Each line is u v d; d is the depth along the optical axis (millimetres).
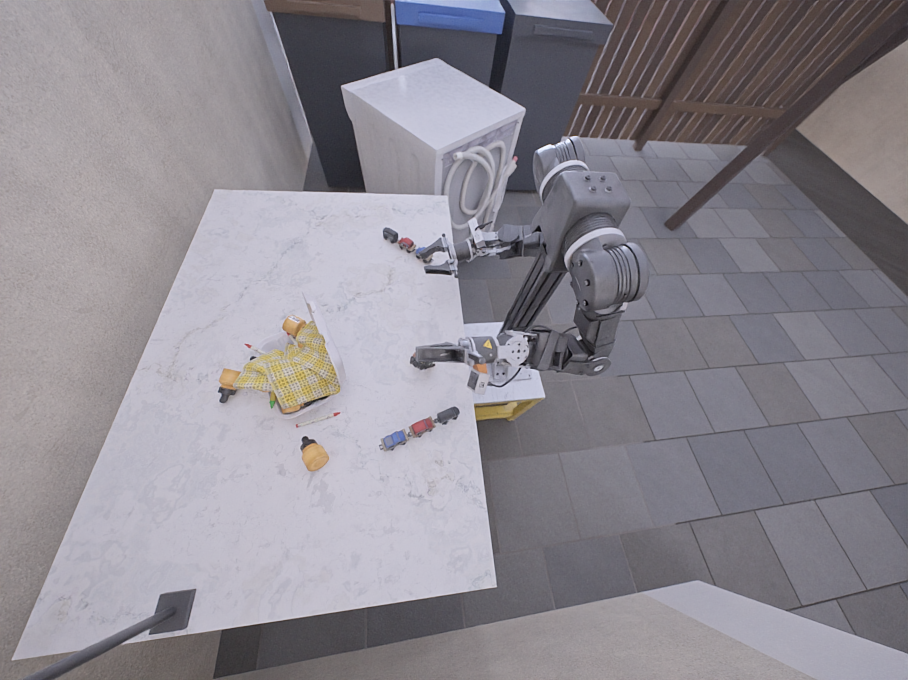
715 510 1434
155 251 889
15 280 568
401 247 984
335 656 1054
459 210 1522
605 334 545
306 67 1566
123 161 803
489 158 1327
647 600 1171
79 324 673
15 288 567
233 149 1331
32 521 570
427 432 725
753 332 1999
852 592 1328
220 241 935
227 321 809
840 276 2378
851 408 1793
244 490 629
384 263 962
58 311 635
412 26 1472
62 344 638
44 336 608
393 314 874
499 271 2020
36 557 572
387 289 914
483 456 1442
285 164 1906
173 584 548
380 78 1336
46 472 597
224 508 611
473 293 1907
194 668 933
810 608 1283
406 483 667
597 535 1332
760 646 823
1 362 541
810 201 2873
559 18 1483
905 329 2168
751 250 2415
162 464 636
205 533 588
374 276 933
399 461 687
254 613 541
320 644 1075
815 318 2123
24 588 552
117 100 796
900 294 2351
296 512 620
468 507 658
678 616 1028
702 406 1695
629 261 432
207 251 912
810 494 1519
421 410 749
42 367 601
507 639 1024
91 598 527
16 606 540
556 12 1524
